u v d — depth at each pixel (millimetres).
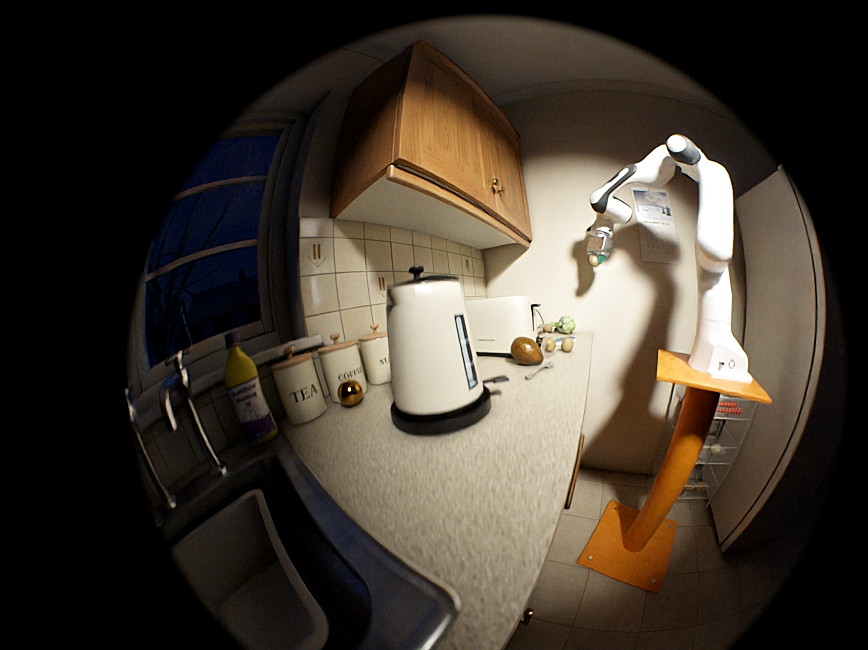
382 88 163
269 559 157
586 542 814
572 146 678
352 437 303
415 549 136
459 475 222
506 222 733
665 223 652
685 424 471
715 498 646
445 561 127
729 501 508
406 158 271
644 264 800
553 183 834
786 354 260
